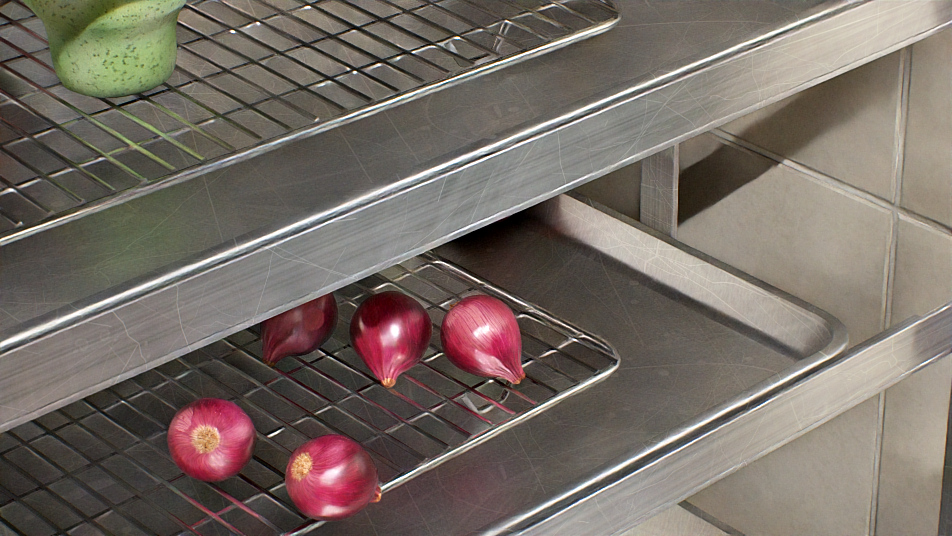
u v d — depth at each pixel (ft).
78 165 2.813
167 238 2.790
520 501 3.276
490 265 3.862
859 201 4.066
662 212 4.079
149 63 2.947
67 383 2.490
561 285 3.801
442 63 3.212
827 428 4.315
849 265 4.135
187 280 2.551
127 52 2.921
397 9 3.213
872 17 3.196
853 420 4.256
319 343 3.463
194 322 2.578
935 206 3.936
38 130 3.052
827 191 4.116
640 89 2.978
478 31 3.166
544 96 3.115
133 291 2.547
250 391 3.426
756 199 4.257
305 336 3.438
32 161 2.974
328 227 2.661
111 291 2.543
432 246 2.784
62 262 2.743
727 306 3.690
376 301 3.415
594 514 3.172
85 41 2.905
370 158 2.964
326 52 3.251
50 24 2.909
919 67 3.862
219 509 3.271
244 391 3.538
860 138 4.015
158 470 3.358
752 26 3.303
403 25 3.328
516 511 3.137
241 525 3.237
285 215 2.835
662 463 3.233
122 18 2.870
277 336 3.440
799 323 3.593
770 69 3.089
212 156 2.977
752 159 4.230
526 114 3.068
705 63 3.044
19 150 3.002
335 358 3.488
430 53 3.242
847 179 4.070
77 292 2.681
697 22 3.319
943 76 3.830
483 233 3.959
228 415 3.172
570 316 3.714
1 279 2.710
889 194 4.007
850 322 4.180
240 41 3.289
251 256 2.599
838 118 4.038
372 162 2.954
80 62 2.931
